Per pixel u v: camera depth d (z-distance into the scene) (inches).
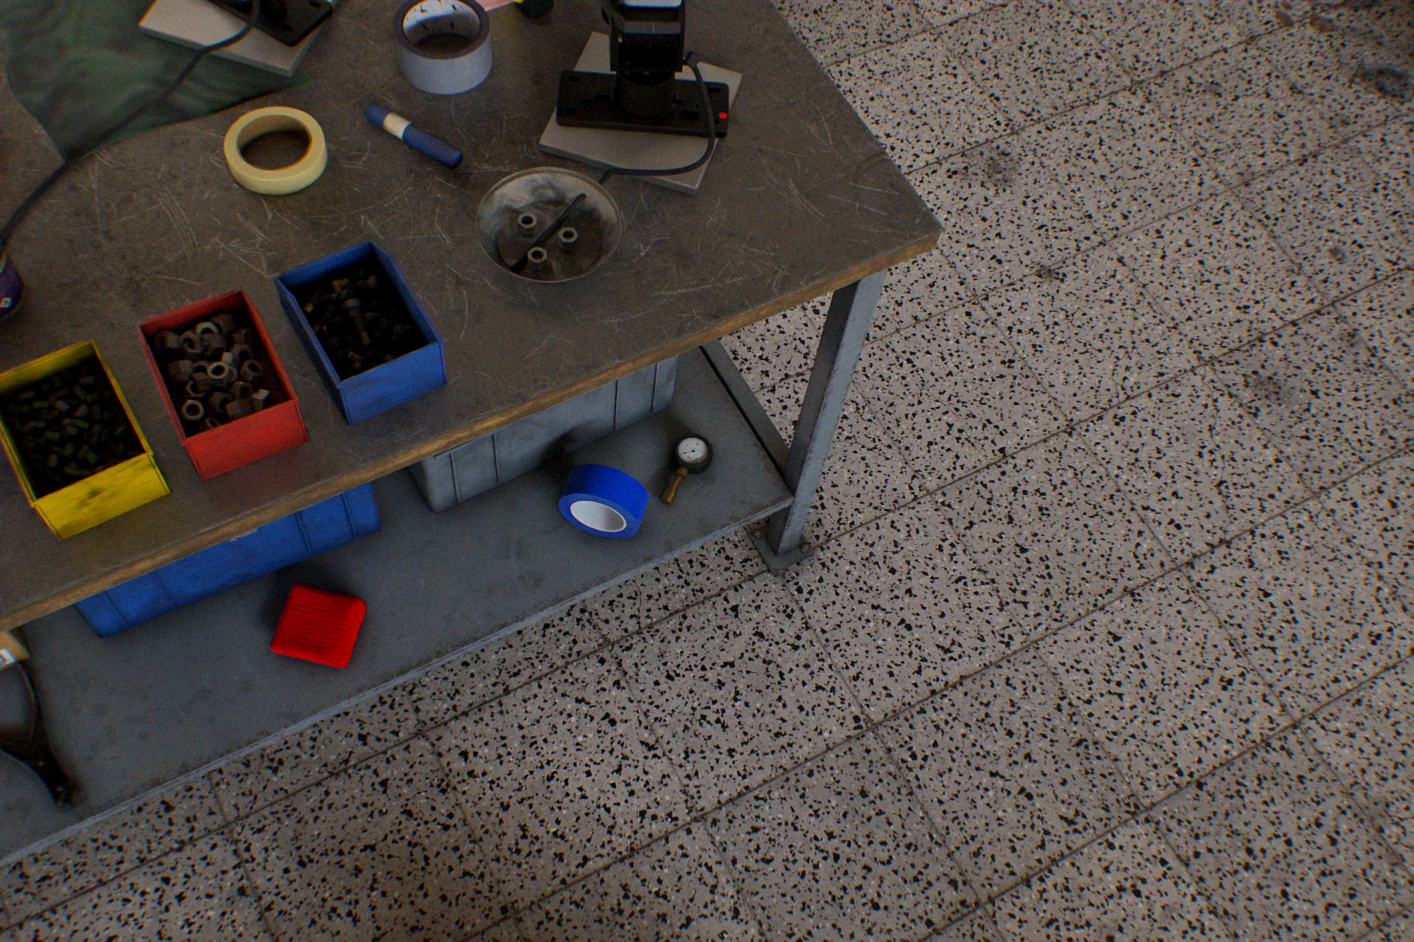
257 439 52.05
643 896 79.12
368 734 82.25
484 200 58.14
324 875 78.24
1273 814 84.46
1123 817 83.60
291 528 74.33
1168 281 103.31
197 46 62.34
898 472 93.67
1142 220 105.91
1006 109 110.20
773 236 60.36
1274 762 86.05
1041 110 110.45
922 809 82.83
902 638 87.95
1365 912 82.07
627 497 76.83
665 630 86.90
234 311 55.59
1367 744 87.12
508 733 82.97
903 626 88.35
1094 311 101.43
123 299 56.15
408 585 77.80
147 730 72.76
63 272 56.52
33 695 72.38
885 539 91.19
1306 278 104.53
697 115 61.87
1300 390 99.59
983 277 102.08
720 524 81.20
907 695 86.17
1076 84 112.12
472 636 76.69
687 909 78.97
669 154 61.27
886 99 109.66
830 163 62.59
